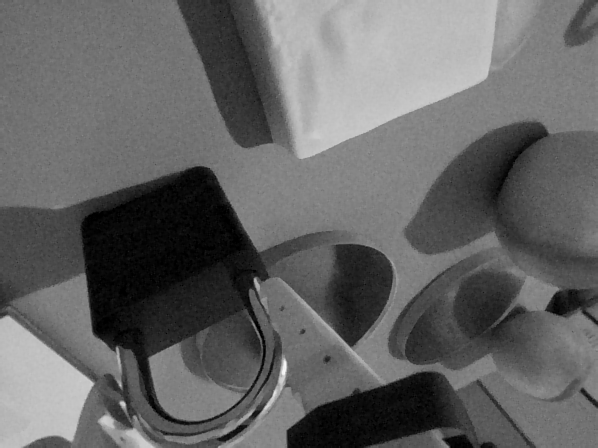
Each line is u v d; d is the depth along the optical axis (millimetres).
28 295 160
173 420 103
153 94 135
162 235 136
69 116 129
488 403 1416
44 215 144
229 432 98
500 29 180
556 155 209
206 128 151
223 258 123
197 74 138
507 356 363
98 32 119
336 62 131
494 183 250
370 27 129
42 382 183
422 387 62
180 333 135
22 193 136
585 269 204
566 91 226
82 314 177
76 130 132
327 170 187
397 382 65
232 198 174
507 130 225
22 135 126
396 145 196
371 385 75
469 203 251
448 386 64
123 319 121
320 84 133
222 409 274
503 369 369
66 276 163
